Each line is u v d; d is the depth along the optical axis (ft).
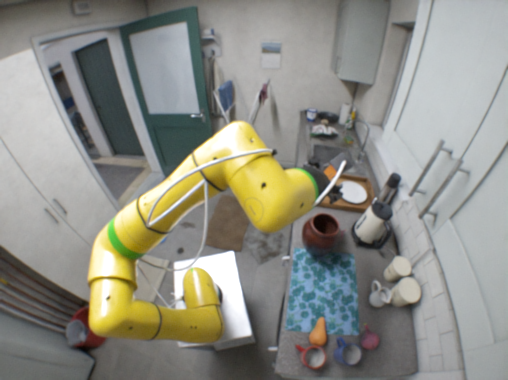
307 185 1.197
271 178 1.057
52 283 3.479
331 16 4.798
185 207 1.267
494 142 0.656
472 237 0.795
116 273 1.145
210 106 7.585
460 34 0.782
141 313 1.149
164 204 1.218
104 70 6.972
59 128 2.879
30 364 1.542
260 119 8.007
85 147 11.922
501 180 0.625
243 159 1.090
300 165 4.733
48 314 3.155
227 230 6.855
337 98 6.739
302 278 2.722
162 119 6.758
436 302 1.745
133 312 1.089
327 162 5.774
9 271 2.310
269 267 5.862
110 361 3.413
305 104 7.186
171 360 3.752
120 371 3.283
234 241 6.526
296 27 5.288
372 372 1.669
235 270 3.221
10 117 1.791
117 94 7.857
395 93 4.323
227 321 2.588
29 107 2.113
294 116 7.630
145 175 9.196
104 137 9.691
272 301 5.076
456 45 0.852
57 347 2.503
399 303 2.155
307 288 2.604
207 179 1.142
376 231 2.803
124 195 8.139
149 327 1.161
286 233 6.788
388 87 4.418
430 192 1.255
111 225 1.262
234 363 3.836
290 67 6.307
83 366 2.767
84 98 7.823
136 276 1.328
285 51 5.936
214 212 7.442
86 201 3.869
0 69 1.351
